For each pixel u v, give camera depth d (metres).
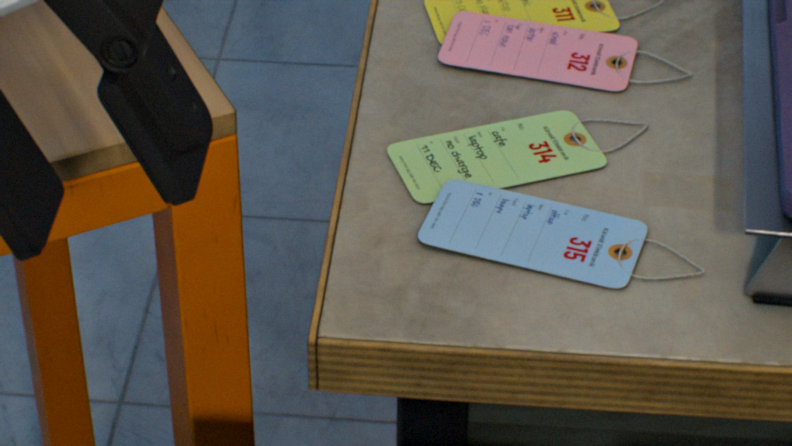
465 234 0.849
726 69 0.959
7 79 0.946
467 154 0.898
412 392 0.812
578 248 0.843
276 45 2.341
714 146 0.907
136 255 2.026
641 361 0.791
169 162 0.479
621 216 0.865
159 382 1.875
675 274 0.834
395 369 0.804
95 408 1.845
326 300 0.818
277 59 2.317
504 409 0.868
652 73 0.955
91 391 1.864
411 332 0.803
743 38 0.902
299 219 2.076
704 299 0.821
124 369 1.889
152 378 1.879
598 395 0.804
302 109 2.236
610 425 0.868
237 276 0.992
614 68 0.954
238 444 1.066
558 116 0.922
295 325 1.943
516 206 0.865
